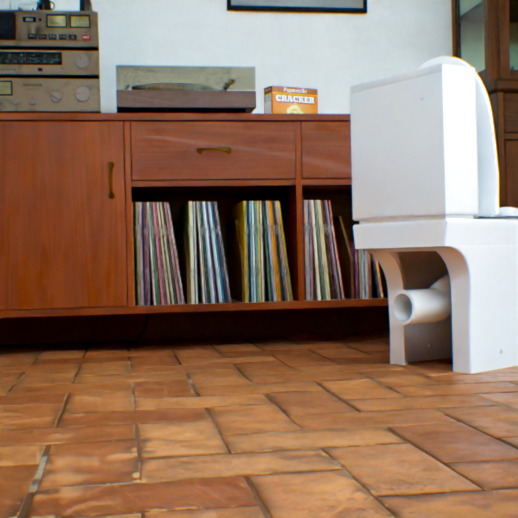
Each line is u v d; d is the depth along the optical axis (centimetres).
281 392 185.3
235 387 193.3
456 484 108.2
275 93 291.3
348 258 285.3
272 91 290.7
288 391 185.7
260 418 155.4
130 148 267.0
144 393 187.7
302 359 242.6
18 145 261.7
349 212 317.5
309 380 201.2
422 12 328.1
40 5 274.7
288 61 320.2
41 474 118.7
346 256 287.8
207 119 269.6
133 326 311.1
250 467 119.5
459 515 95.5
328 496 104.1
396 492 105.3
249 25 318.0
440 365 223.1
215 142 270.7
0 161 260.8
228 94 271.4
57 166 263.4
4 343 304.3
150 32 312.6
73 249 264.0
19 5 304.9
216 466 120.5
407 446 130.3
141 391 190.6
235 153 271.7
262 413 160.3
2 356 268.7
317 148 275.7
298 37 320.8
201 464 121.9
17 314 261.5
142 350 276.6
